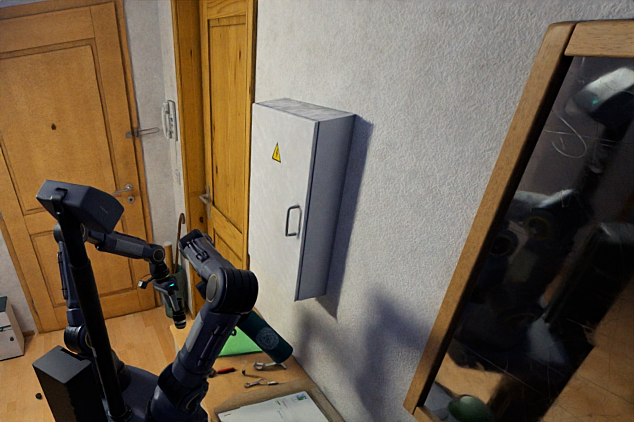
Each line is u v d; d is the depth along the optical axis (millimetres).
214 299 834
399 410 1033
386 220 927
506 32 601
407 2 750
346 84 955
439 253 806
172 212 3036
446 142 736
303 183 1043
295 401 1384
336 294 1193
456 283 755
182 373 1008
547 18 549
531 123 575
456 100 700
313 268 1183
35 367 1006
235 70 1766
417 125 789
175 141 2583
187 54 2105
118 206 855
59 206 838
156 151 2757
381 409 1106
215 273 842
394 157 863
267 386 1464
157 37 2384
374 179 935
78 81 2409
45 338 3350
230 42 1752
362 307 1086
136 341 3158
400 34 780
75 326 1286
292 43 1127
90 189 801
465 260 726
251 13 1274
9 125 2470
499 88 628
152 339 3152
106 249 1324
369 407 1159
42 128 2515
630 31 458
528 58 581
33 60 2307
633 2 466
